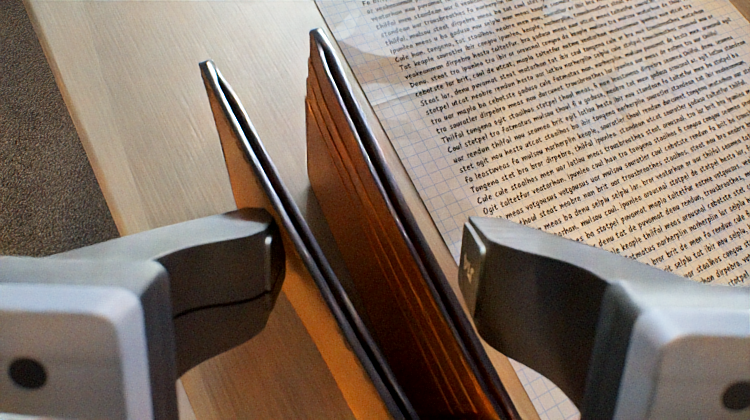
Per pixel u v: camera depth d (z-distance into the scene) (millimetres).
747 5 261
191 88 197
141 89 194
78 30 202
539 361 88
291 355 160
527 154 204
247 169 109
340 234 164
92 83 192
